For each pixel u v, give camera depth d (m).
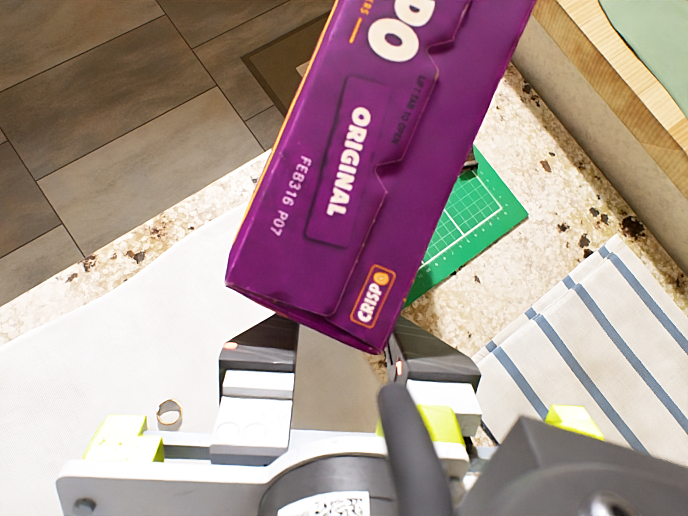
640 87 0.404
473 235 0.433
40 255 1.250
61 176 1.306
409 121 0.153
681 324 0.435
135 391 0.365
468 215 0.437
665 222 0.457
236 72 1.455
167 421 0.363
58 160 1.315
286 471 0.124
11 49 1.371
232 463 0.135
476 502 0.061
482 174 0.449
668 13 0.428
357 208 0.154
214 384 0.374
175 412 0.365
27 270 1.237
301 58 1.489
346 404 0.384
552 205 0.455
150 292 0.383
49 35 1.397
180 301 0.385
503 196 0.446
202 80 1.433
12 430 0.347
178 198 1.338
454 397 0.152
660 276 0.453
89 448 0.139
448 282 0.422
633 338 0.428
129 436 0.143
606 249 0.448
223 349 0.157
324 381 0.386
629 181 0.464
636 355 0.424
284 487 0.121
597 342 0.422
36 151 1.312
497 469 0.059
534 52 0.471
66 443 0.350
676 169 0.408
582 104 0.459
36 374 0.357
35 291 0.372
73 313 0.371
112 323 0.373
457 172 0.154
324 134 0.153
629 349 0.425
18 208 1.270
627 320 0.431
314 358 0.389
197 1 1.493
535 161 0.463
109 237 1.286
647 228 0.479
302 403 0.380
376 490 0.113
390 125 0.153
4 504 0.336
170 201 1.333
